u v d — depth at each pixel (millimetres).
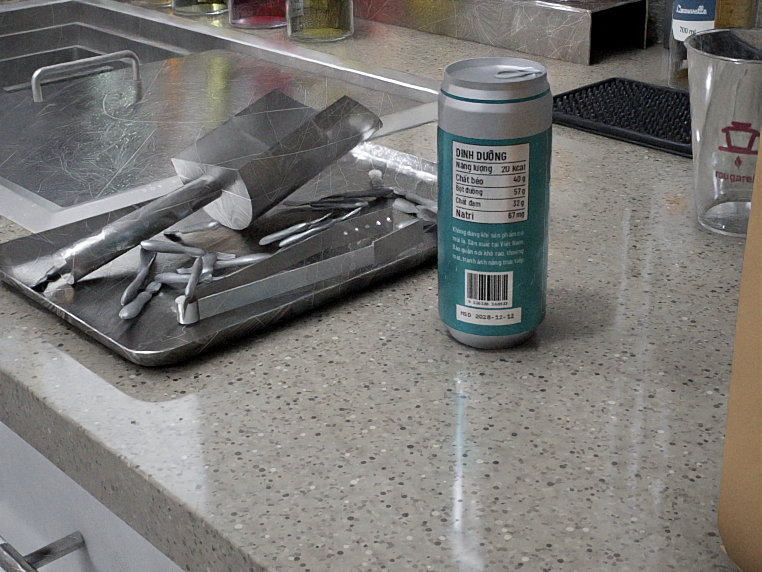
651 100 1018
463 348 631
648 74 1134
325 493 512
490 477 520
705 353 619
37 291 705
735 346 430
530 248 603
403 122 997
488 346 627
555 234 773
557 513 494
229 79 1188
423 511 498
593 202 825
